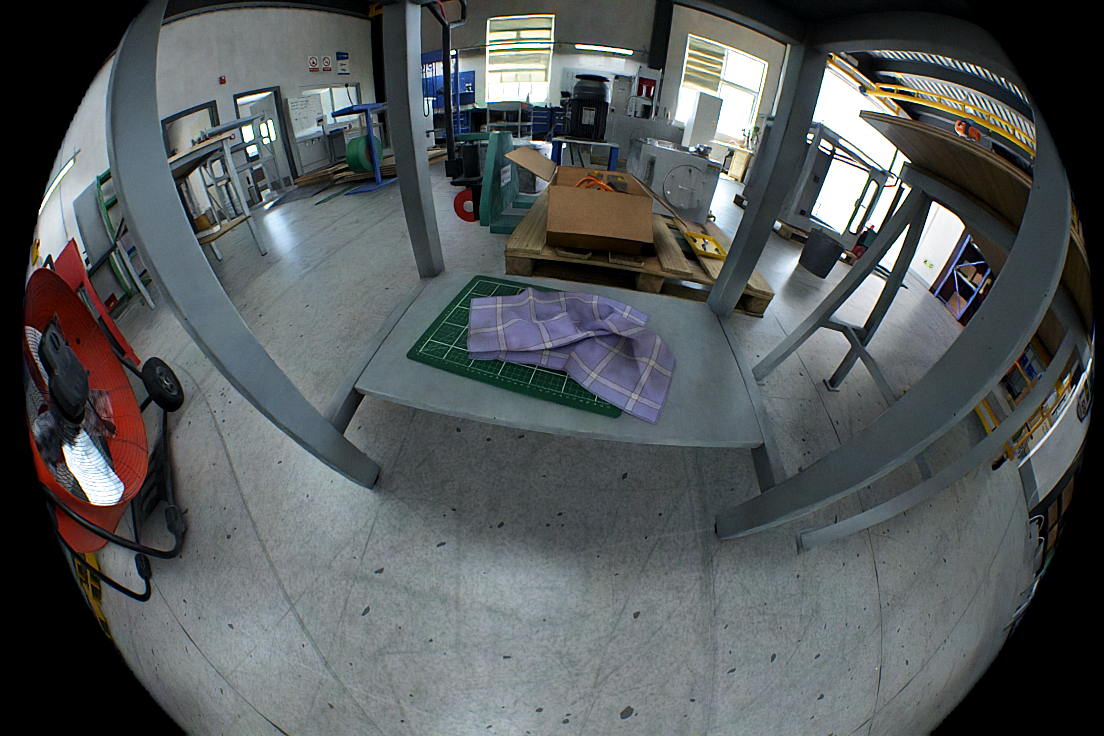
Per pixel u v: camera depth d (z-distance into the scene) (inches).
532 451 20.13
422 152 16.33
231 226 29.90
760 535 15.04
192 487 10.25
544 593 12.99
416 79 12.23
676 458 20.12
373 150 73.48
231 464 13.76
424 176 17.62
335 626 8.64
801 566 12.55
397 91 12.01
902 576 7.92
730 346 19.61
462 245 43.66
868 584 9.24
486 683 8.35
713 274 33.08
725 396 16.02
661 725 6.01
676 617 11.61
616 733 5.93
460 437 20.38
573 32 146.72
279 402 8.64
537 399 15.23
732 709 5.80
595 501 17.63
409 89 12.11
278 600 8.17
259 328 26.71
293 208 76.83
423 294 21.53
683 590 12.91
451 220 52.50
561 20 138.53
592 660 9.87
